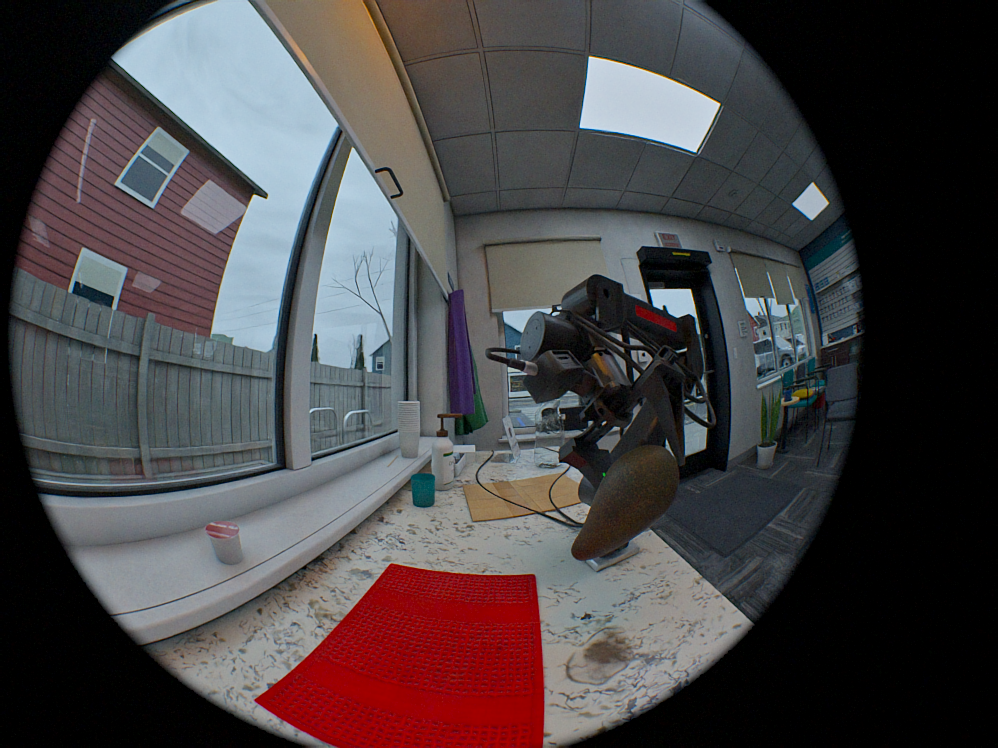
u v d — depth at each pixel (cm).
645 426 25.4
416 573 23.8
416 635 12.2
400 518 41.6
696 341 26.0
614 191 160.5
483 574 23.2
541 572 21.4
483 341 190.7
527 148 136.6
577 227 190.1
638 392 17.7
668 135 83.8
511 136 128.1
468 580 21.9
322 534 26.8
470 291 201.8
